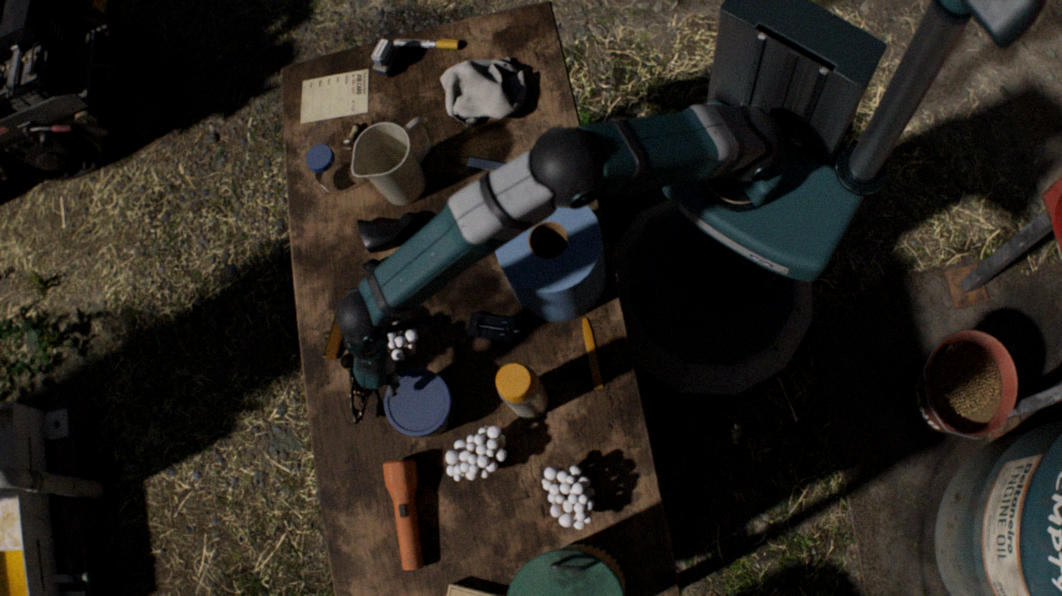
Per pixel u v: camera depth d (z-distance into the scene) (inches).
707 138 41.57
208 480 91.12
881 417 83.98
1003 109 92.06
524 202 37.80
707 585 81.74
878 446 83.17
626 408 54.72
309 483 89.69
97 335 98.23
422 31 64.88
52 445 89.17
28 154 94.75
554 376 55.89
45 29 92.71
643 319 80.13
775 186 47.44
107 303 99.31
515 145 60.95
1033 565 55.76
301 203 61.82
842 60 41.62
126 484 92.16
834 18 42.40
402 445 55.79
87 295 100.09
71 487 83.78
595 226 50.52
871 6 98.10
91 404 95.39
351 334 43.03
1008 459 68.36
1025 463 63.12
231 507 89.91
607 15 101.72
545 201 37.89
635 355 81.04
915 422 83.29
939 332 85.59
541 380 55.92
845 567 80.28
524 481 54.18
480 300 57.95
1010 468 66.00
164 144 104.90
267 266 97.64
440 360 57.12
